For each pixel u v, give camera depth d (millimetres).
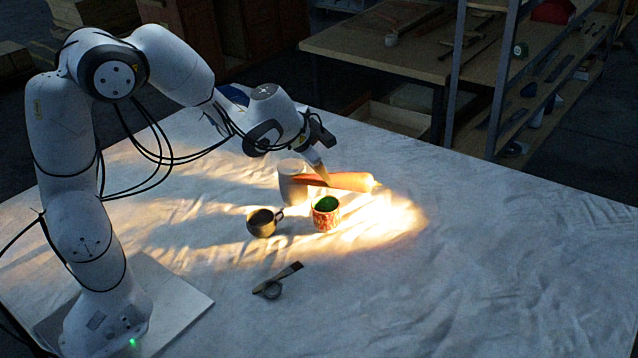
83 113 864
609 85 3786
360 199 1498
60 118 832
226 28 4246
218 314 1172
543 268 1215
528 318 1097
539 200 1431
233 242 1380
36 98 813
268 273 1271
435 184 1532
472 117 3144
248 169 1682
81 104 857
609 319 1079
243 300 1202
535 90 2632
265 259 1314
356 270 1256
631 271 1186
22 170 3394
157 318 1157
